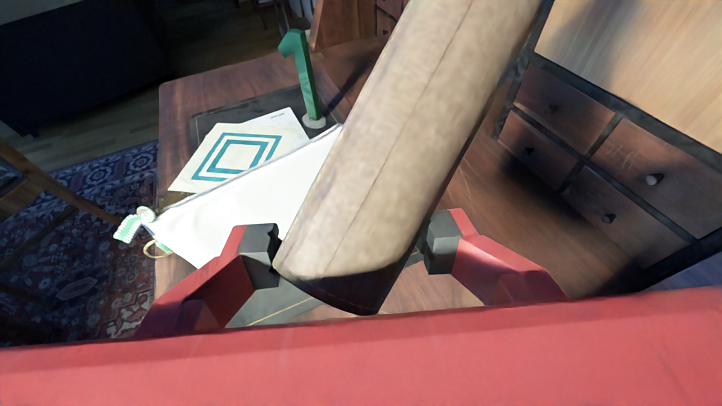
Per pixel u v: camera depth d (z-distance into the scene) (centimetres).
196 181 56.7
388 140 8.0
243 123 67.1
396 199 8.2
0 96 185.5
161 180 57.9
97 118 221.3
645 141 33.9
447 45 8.1
